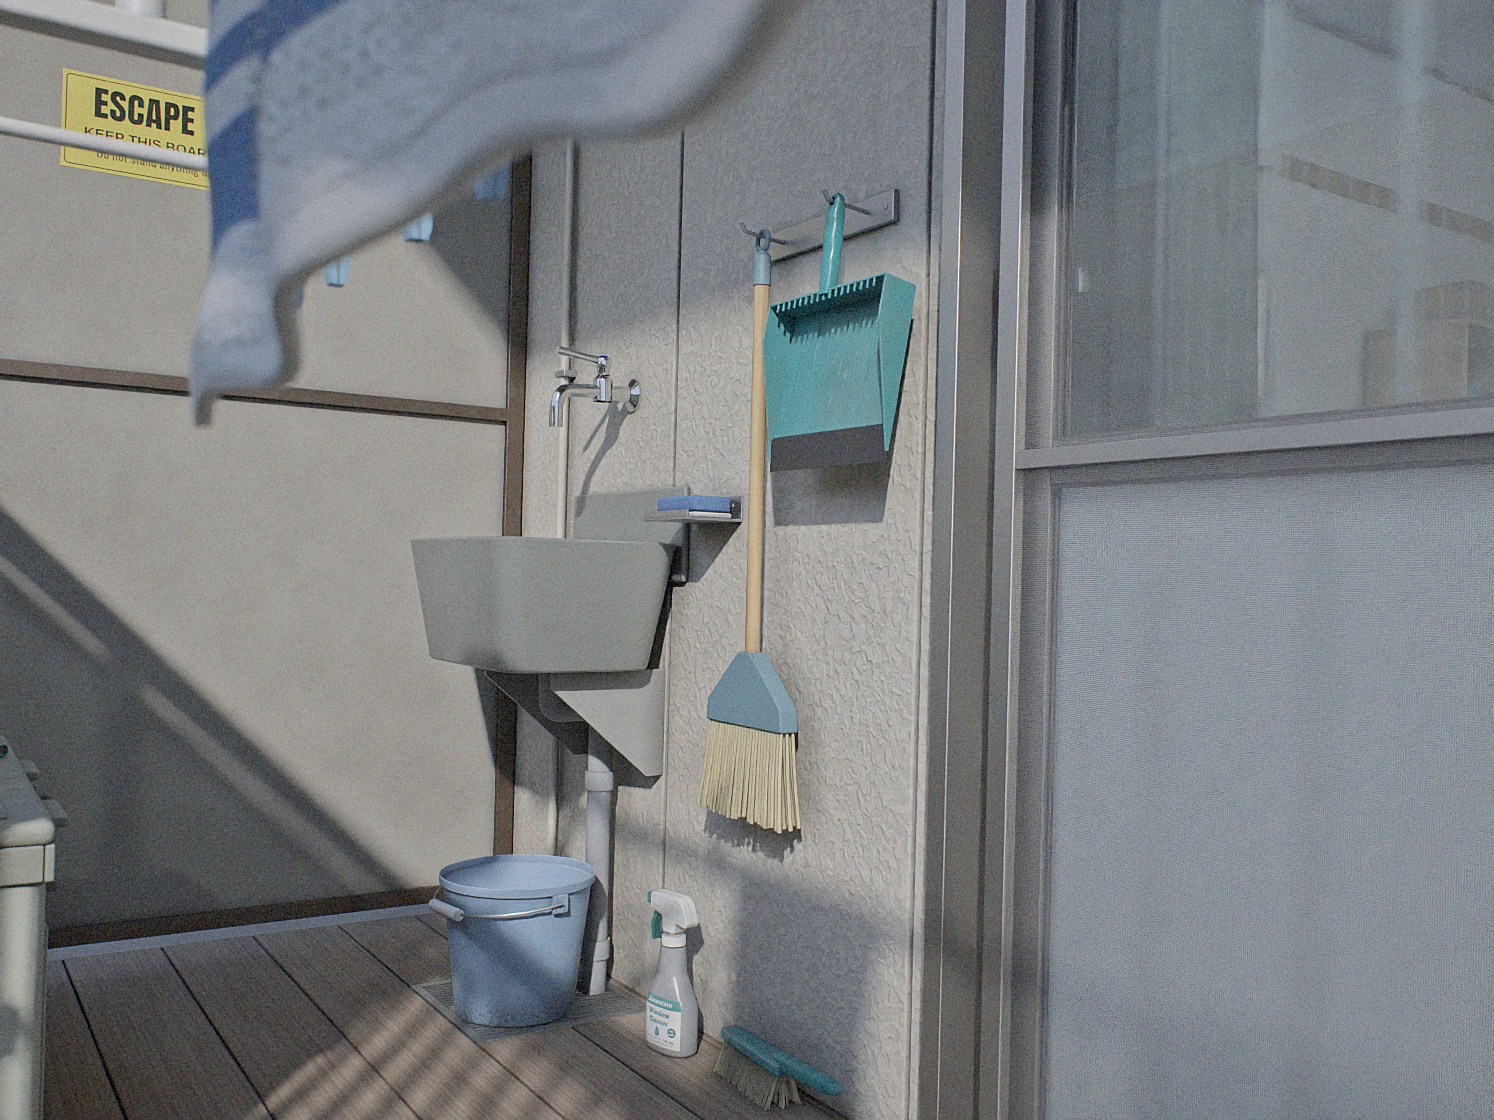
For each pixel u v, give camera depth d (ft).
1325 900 3.689
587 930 7.020
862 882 5.374
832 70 5.702
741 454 6.239
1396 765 3.525
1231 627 3.838
